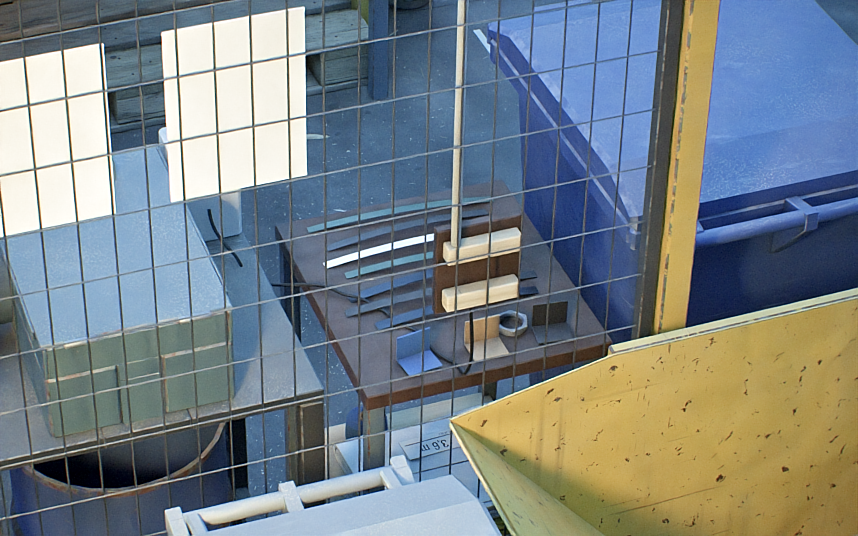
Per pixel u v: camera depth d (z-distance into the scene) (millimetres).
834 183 3788
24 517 3882
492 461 3495
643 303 3626
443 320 3815
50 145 3073
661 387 3595
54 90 3024
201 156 3174
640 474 3700
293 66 3139
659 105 3395
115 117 5652
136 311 3481
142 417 3561
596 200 3817
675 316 3651
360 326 3799
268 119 3177
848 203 3738
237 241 3937
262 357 3423
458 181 3369
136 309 3485
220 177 3205
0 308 3629
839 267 3961
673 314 3646
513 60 4049
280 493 3372
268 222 5364
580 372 3510
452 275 3503
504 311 3837
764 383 3677
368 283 3891
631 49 4001
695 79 3371
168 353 3504
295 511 3321
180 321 3465
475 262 3504
